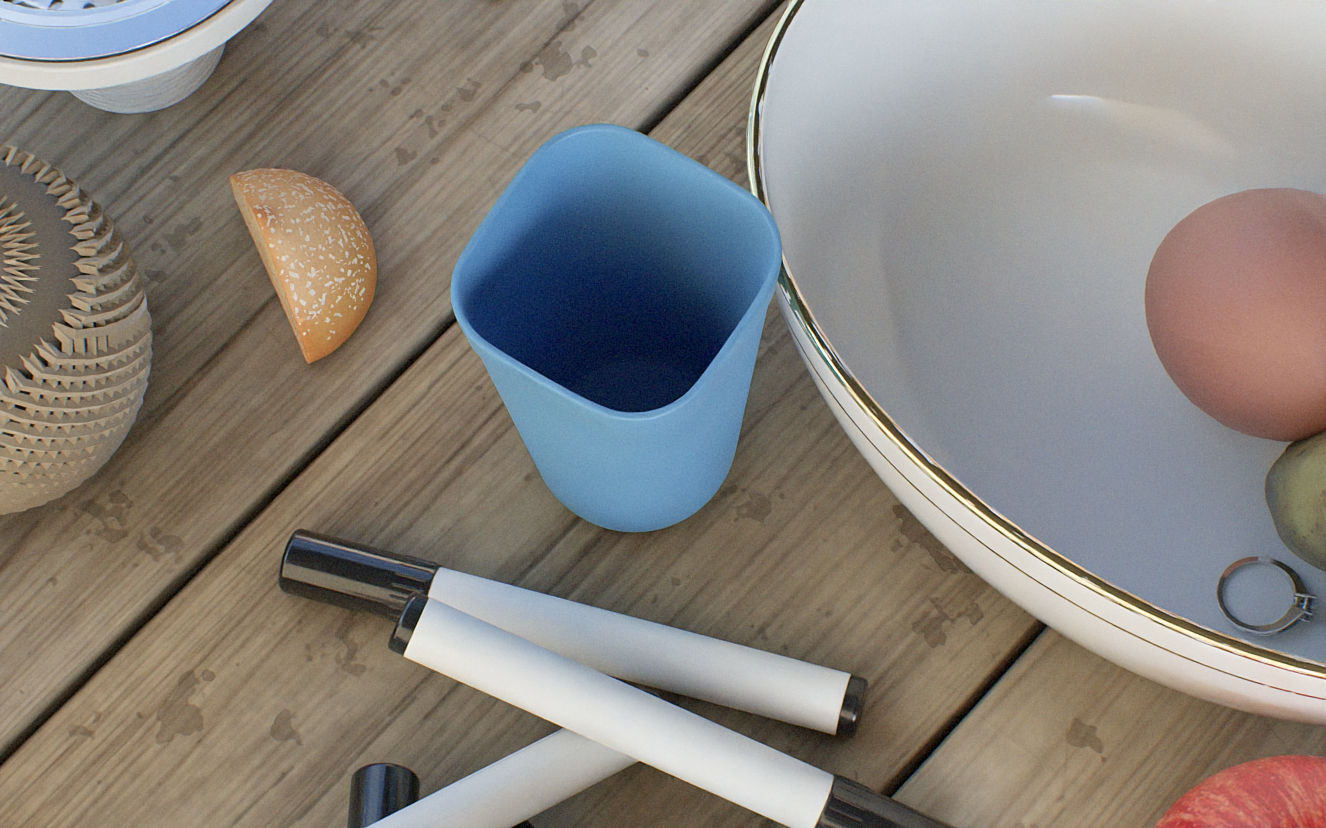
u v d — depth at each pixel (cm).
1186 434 80.7
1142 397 81.1
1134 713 78.6
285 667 79.8
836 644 79.7
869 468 81.5
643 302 80.3
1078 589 71.2
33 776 78.9
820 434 82.0
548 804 75.9
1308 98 81.9
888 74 81.5
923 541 80.7
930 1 80.7
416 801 76.3
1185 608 78.8
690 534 81.0
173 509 81.6
